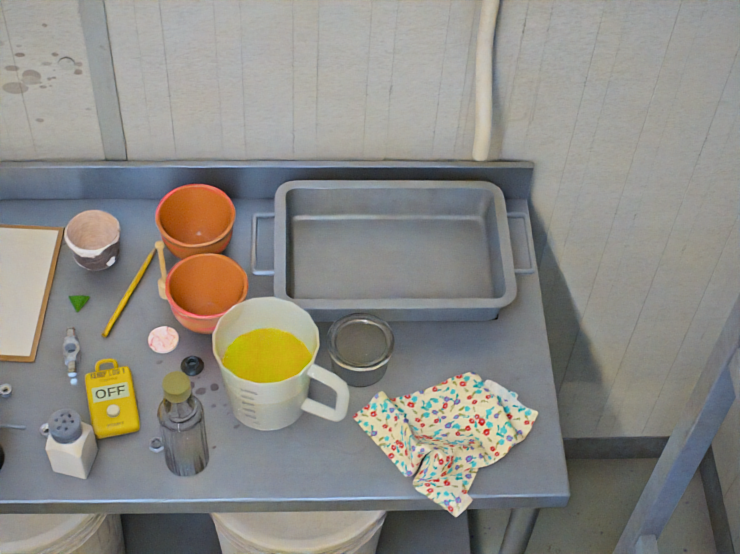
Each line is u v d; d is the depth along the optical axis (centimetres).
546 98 170.2
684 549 244.2
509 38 160.9
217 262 164.8
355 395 160.9
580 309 211.7
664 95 170.4
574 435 247.3
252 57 161.6
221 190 177.9
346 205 176.6
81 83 163.8
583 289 207.0
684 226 194.3
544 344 167.3
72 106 167.1
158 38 157.9
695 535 246.1
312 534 182.3
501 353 166.1
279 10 155.3
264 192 178.7
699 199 189.0
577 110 172.3
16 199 177.4
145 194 177.8
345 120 172.0
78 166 172.5
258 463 154.3
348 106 169.8
